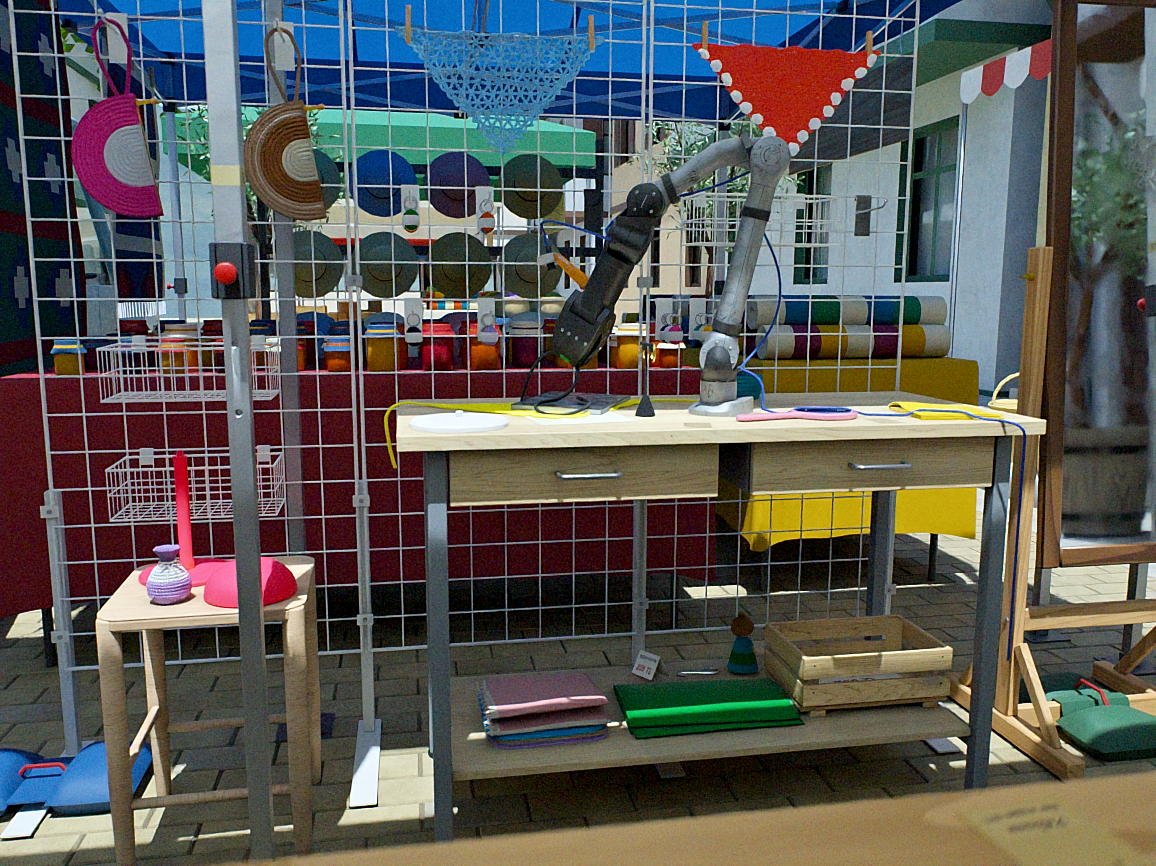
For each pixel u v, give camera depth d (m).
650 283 2.021
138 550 2.353
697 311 2.047
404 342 2.599
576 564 2.580
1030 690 1.986
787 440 1.538
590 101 5.078
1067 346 1.959
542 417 1.625
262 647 1.441
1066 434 1.975
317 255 4.588
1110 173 1.945
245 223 1.358
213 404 2.351
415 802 1.813
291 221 1.941
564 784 1.877
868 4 3.654
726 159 1.633
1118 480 2.006
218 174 1.321
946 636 2.689
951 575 3.271
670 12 4.593
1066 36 1.897
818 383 2.936
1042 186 7.219
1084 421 1.980
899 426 1.570
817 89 2.019
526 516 2.519
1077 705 2.096
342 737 2.077
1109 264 1.961
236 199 1.330
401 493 2.460
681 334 1.941
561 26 4.677
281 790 1.579
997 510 1.660
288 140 1.789
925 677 1.799
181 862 1.615
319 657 2.523
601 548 2.576
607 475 1.487
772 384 2.908
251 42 4.666
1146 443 2.011
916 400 1.921
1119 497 2.010
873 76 3.601
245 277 1.341
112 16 1.761
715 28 4.583
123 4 3.974
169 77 4.689
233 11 1.302
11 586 2.313
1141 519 2.024
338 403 2.403
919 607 2.936
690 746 1.663
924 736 1.720
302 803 1.582
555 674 1.975
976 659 1.717
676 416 1.663
